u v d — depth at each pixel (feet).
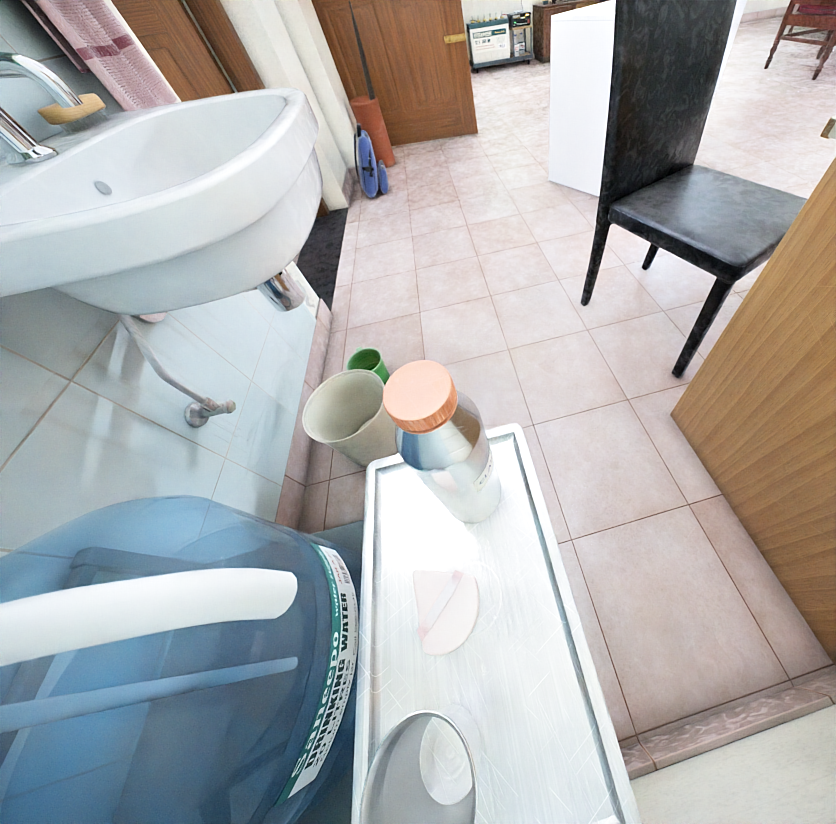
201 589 0.341
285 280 1.978
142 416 1.770
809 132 7.014
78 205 1.369
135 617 0.310
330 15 6.955
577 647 0.970
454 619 1.037
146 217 0.931
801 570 2.058
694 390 2.681
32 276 0.945
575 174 6.158
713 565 2.359
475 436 0.828
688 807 1.295
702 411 2.644
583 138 5.622
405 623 1.075
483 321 4.214
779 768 1.351
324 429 2.845
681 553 2.423
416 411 0.683
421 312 4.442
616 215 3.016
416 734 0.862
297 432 3.106
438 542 1.219
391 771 0.755
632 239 5.077
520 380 3.564
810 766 1.306
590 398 3.338
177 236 0.993
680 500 2.653
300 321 3.673
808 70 9.917
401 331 4.239
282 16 5.532
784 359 1.827
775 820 1.106
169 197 0.945
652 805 1.373
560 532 2.586
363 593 1.107
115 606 0.307
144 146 1.735
